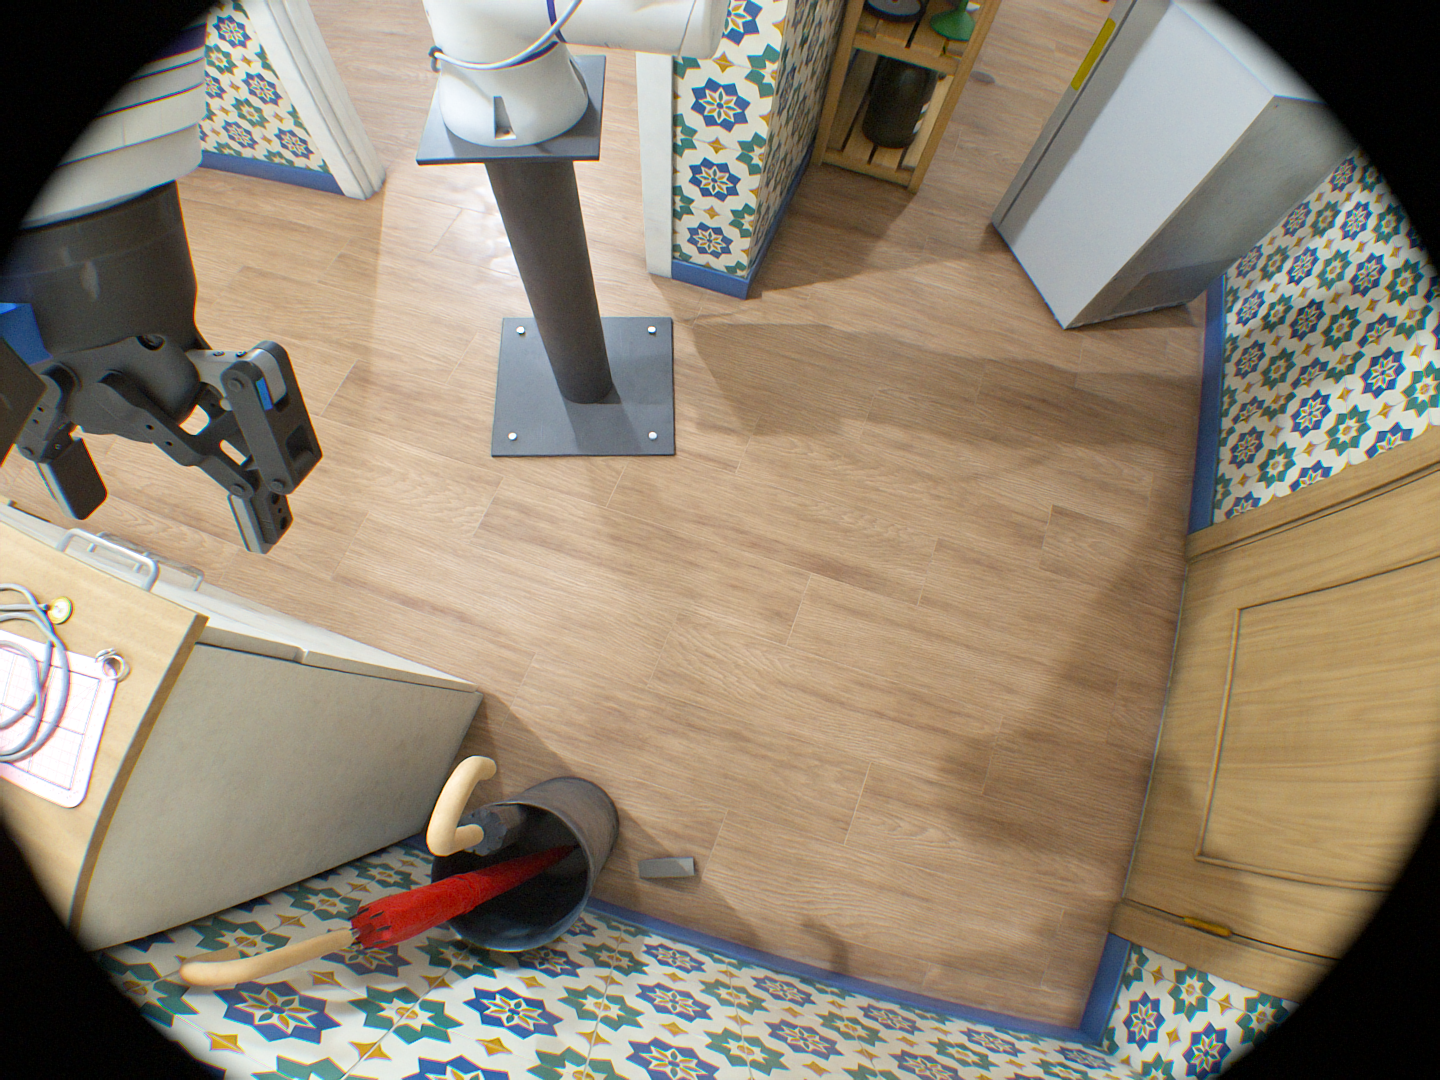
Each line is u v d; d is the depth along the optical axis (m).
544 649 1.435
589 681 1.419
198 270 1.705
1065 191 1.570
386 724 0.966
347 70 1.992
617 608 1.473
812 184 1.901
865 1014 1.076
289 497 1.511
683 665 1.441
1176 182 1.266
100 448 1.523
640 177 1.874
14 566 0.498
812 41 1.268
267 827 0.724
